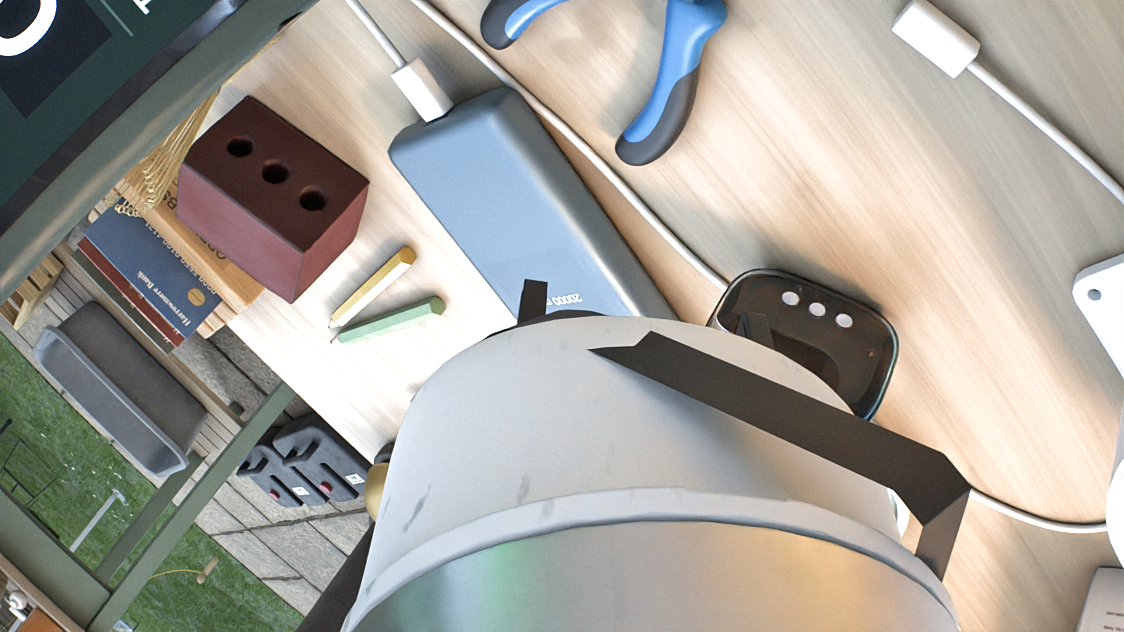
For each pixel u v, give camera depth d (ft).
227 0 0.798
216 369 8.941
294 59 1.365
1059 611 1.417
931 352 1.184
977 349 1.141
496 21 1.093
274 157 1.441
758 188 1.139
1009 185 0.961
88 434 13.282
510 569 0.296
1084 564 1.310
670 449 0.385
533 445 0.391
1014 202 0.972
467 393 0.436
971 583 1.479
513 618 0.280
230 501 11.764
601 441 0.388
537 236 1.268
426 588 0.310
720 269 1.265
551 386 0.420
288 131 1.469
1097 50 0.800
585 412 0.403
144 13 0.769
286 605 14.187
